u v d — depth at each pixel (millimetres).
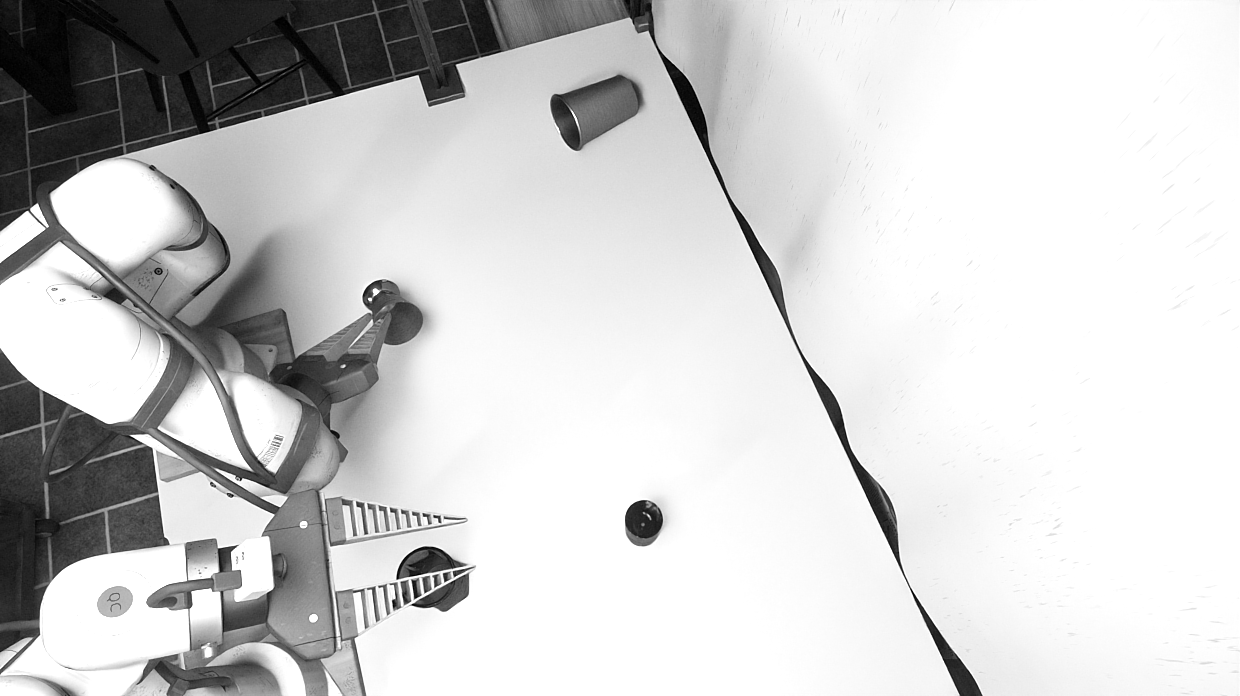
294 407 690
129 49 1810
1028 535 663
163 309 788
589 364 1050
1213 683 526
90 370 541
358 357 862
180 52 1803
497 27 1414
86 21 1670
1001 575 726
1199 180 408
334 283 1092
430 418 1020
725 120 1071
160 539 573
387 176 1159
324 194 1147
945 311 702
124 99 2298
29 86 2159
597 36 1261
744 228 1326
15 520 1717
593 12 1452
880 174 714
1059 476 612
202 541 569
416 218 1132
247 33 1814
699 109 2297
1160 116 426
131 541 1824
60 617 500
